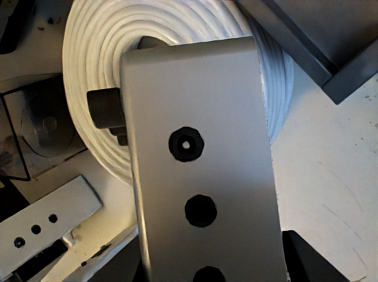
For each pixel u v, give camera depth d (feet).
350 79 0.604
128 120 0.391
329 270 0.386
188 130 0.388
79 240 1.597
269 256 0.383
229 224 0.384
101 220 1.479
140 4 0.847
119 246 1.208
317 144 0.959
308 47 0.624
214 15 0.777
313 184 1.003
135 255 0.413
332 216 1.009
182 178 0.386
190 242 0.383
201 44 0.398
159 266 0.383
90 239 1.557
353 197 0.963
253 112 0.389
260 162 0.387
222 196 0.385
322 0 0.618
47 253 1.596
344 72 0.605
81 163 1.416
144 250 0.385
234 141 0.388
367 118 0.880
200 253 0.383
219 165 0.387
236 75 0.391
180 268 0.382
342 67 0.612
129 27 0.879
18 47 1.356
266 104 0.801
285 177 1.034
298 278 0.386
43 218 1.262
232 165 0.387
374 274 1.011
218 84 0.390
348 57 0.630
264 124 0.388
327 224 1.024
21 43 1.341
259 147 0.387
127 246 0.433
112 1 0.865
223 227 0.384
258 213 0.385
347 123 0.906
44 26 1.260
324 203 1.007
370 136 0.891
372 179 0.924
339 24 0.619
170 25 0.832
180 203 0.385
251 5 0.637
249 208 0.385
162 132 0.388
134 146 0.389
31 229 1.223
